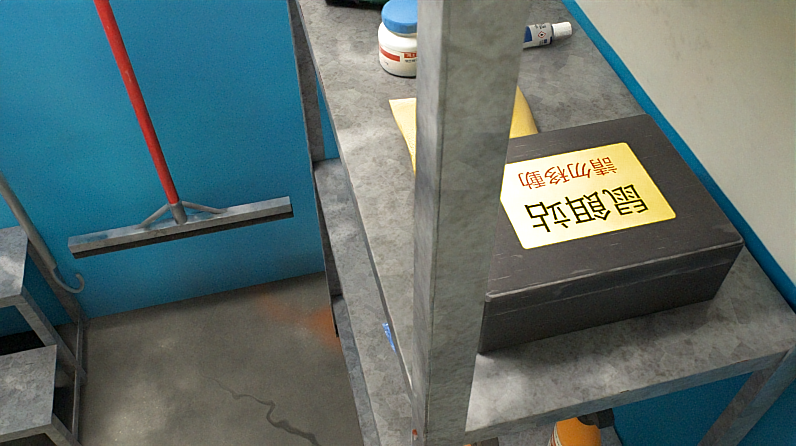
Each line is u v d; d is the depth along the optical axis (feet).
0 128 4.946
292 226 6.482
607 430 3.662
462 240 1.227
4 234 5.569
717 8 2.250
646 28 2.680
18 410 5.338
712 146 2.418
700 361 2.028
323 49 3.063
